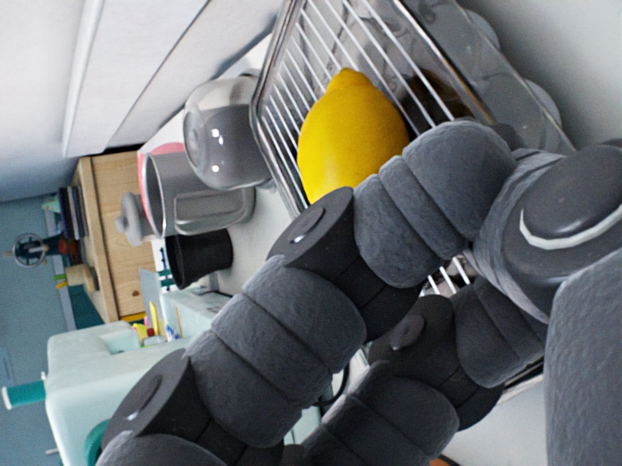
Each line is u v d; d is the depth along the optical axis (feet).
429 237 0.271
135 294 4.755
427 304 0.345
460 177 0.260
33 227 8.155
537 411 0.934
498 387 0.327
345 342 0.280
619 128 0.693
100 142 3.472
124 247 4.702
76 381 1.468
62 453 1.382
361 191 0.289
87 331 2.406
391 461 0.293
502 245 0.224
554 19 0.748
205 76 2.747
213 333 0.281
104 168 4.599
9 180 5.396
